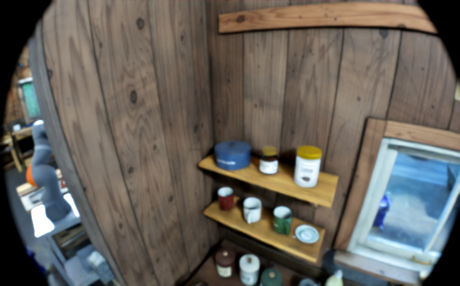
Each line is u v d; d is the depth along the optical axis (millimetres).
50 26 396
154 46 667
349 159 740
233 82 886
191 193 1005
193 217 1058
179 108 826
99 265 658
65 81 463
